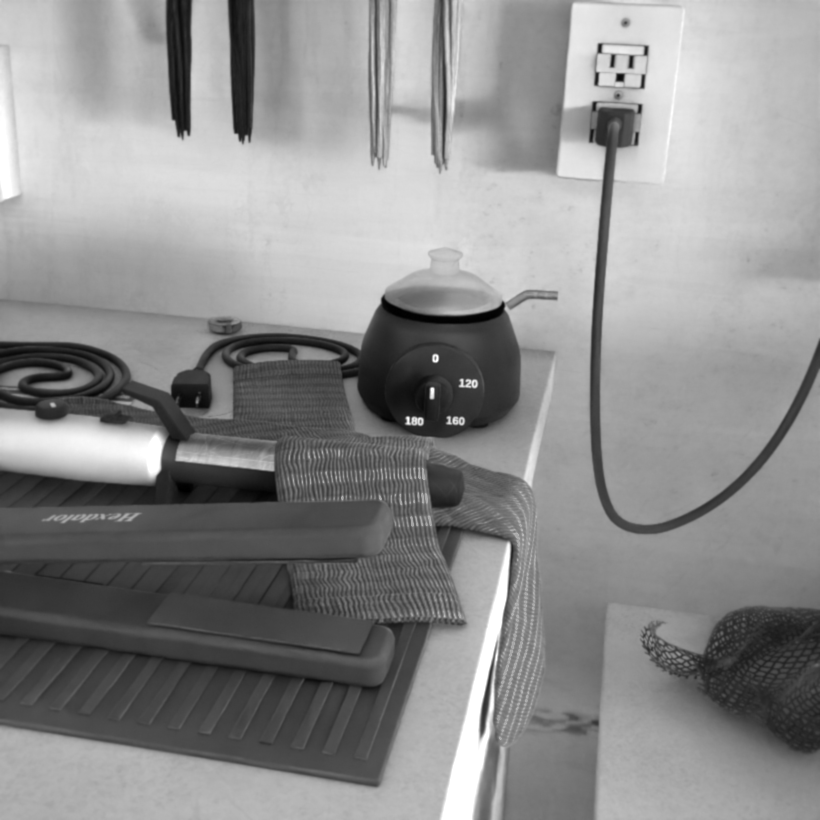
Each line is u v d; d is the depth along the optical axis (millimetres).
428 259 884
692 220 834
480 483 625
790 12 773
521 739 1022
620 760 697
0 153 891
